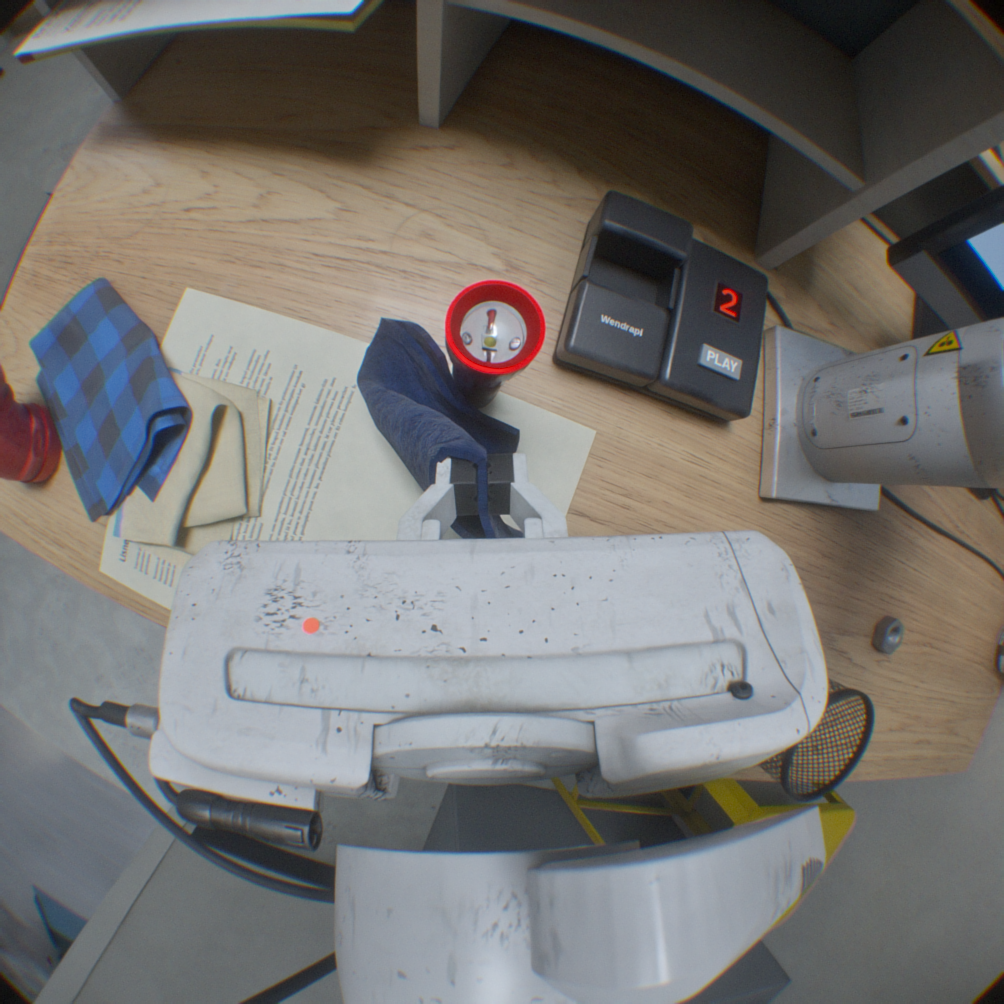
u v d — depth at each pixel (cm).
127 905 57.2
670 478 30.7
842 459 26.4
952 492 35.3
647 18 15.9
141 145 24.2
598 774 11.9
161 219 25.2
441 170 27.7
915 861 41.1
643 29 15.9
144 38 19.9
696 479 31.0
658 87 29.2
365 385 25.5
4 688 89.0
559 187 28.8
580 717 10.8
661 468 30.6
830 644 33.5
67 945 90.2
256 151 25.8
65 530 25.5
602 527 30.3
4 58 62.5
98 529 26.0
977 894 26.7
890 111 15.0
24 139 76.4
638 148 29.3
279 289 27.0
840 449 26.1
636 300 26.2
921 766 37.7
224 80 24.7
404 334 25.6
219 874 83.9
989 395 13.9
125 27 11.3
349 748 10.1
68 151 81.9
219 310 26.4
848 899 48.5
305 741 10.1
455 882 6.8
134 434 23.3
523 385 29.2
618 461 30.2
